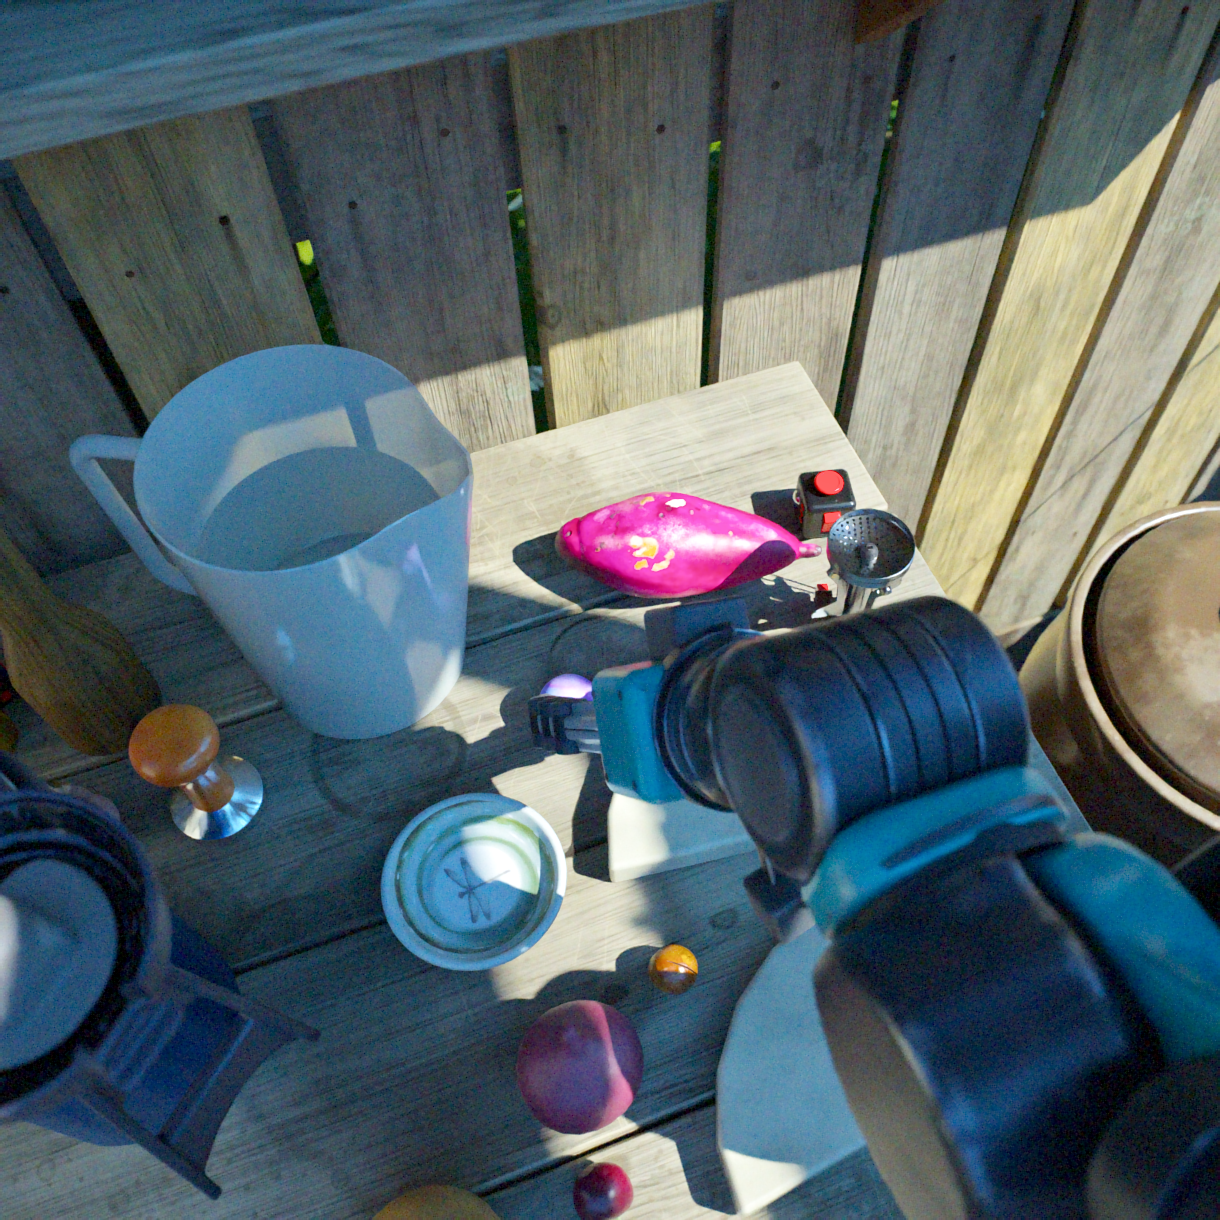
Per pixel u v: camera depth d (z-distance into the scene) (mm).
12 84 331
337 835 632
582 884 620
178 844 627
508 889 608
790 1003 564
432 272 694
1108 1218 223
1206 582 831
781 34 650
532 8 370
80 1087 296
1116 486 1290
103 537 765
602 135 660
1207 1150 215
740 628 449
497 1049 573
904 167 770
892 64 696
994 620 1442
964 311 920
